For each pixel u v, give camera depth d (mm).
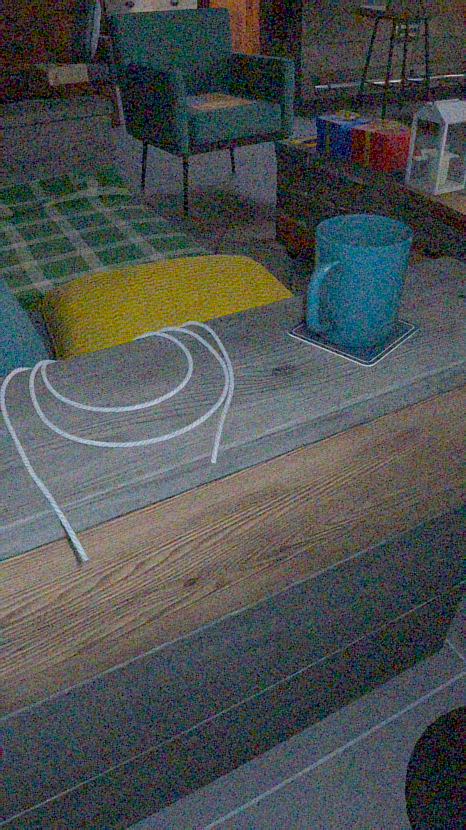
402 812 750
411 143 1458
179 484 418
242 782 788
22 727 508
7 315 623
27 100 5470
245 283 866
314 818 749
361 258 461
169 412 453
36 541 383
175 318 780
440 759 785
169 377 492
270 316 572
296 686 737
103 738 584
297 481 498
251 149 3583
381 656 821
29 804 590
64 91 3940
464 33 4680
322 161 1780
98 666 510
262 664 657
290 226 2054
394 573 689
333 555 597
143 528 440
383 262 463
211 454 417
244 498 477
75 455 416
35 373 503
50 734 535
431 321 556
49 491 388
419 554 694
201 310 791
